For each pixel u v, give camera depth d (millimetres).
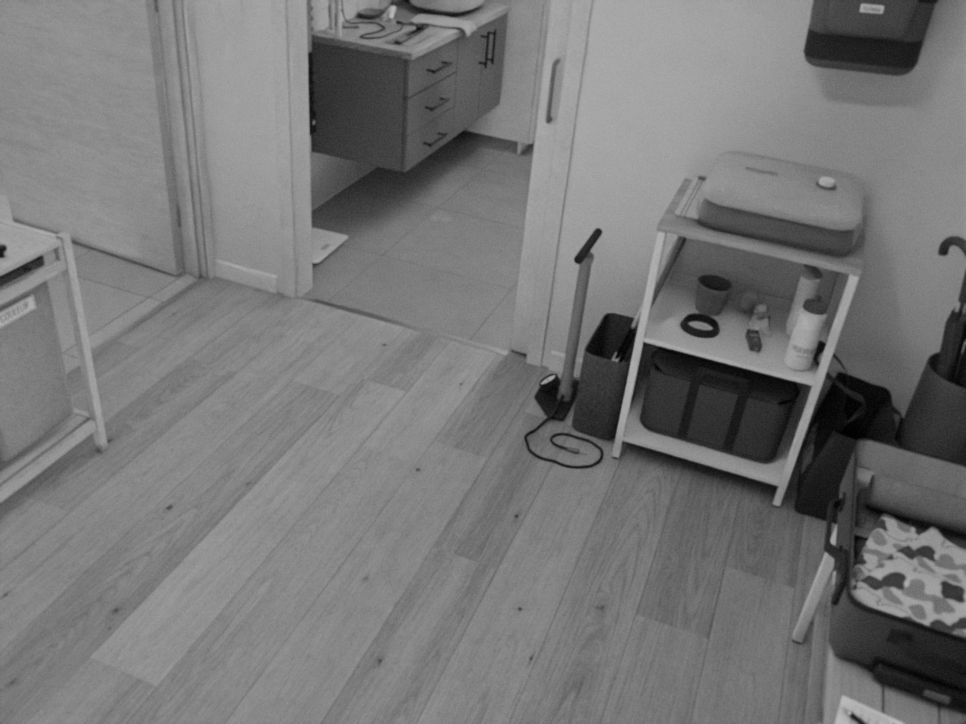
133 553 2335
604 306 3042
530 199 2988
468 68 4344
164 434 2753
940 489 1903
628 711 2053
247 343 3219
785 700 2113
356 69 3811
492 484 2679
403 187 4553
